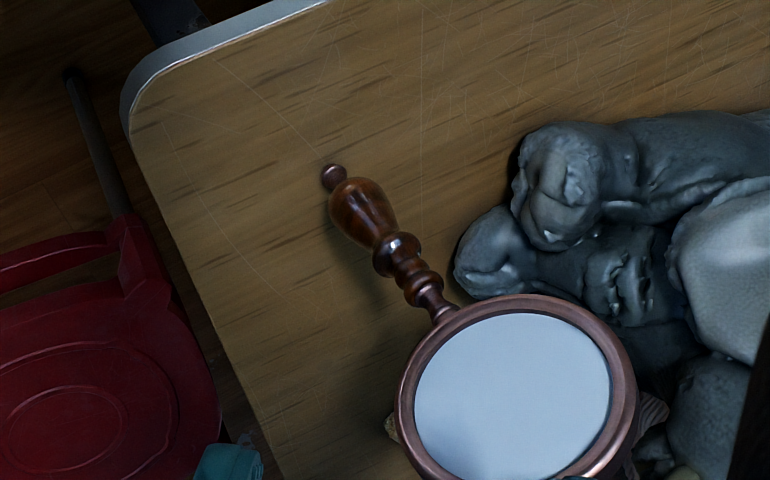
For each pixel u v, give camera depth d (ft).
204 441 2.962
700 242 1.173
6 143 3.716
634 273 1.272
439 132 1.354
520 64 1.335
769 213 1.148
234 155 1.236
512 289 1.444
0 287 2.611
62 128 3.772
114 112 3.820
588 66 1.390
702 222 1.183
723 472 1.083
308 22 1.157
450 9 1.229
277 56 1.169
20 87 3.596
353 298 1.498
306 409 1.625
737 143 1.314
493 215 1.440
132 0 1.714
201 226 1.287
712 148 1.300
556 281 1.372
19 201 3.899
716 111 1.418
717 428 1.102
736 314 1.126
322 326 1.510
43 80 3.616
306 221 1.358
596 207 1.292
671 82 1.483
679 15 1.400
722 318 1.129
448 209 1.459
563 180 1.266
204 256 1.322
